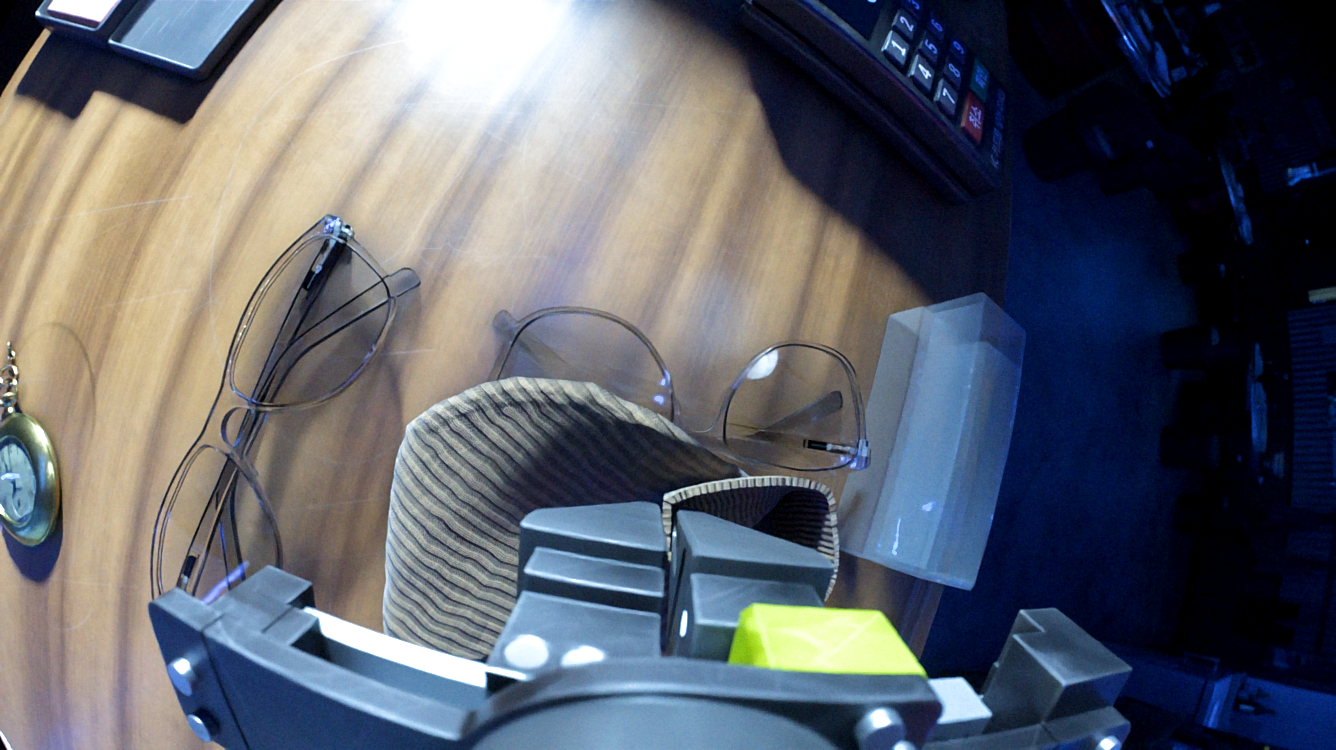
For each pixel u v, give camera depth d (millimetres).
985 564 1530
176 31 95
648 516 107
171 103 100
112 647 81
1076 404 1850
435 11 139
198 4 98
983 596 1524
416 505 116
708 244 173
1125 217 2384
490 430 122
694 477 143
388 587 116
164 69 96
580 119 158
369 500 127
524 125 151
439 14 140
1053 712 52
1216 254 2521
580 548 77
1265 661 1488
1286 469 2201
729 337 173
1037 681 57
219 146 109
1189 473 2767
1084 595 1868
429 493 117
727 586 76
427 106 139
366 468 128
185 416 104
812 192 192
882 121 196
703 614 67
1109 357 2049
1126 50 1348
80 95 78
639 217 164
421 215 138
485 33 146
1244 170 2967
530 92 152
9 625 55
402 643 67
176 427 103
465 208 143
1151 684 1224
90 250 87
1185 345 2306
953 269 223
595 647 60
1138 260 2411
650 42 170
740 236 178
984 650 1528
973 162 189
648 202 166
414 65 137
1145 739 732
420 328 136
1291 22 1986
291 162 121
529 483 128
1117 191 2161
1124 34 1285
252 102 114
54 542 75
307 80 122
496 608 127
